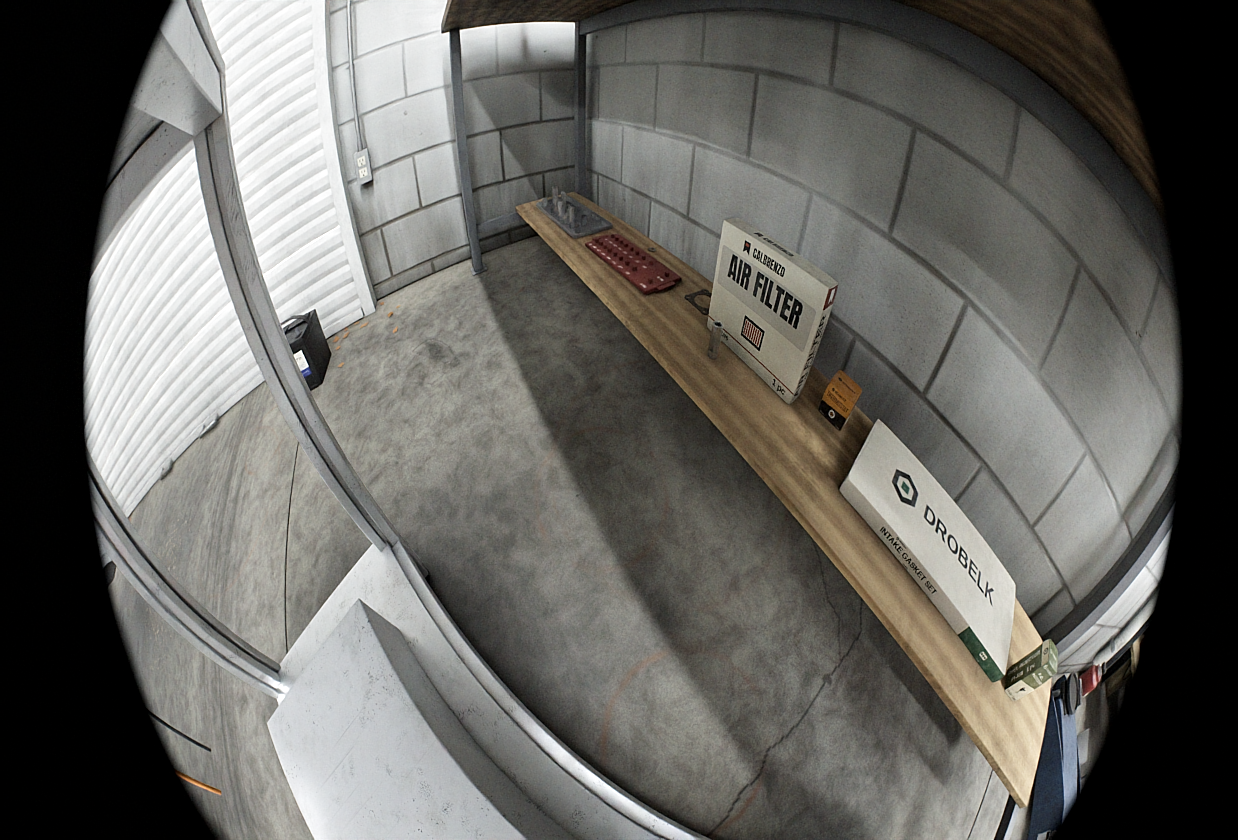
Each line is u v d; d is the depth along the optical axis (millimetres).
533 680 420
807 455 504
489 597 500
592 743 364
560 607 507
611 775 332
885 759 275
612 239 1000
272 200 569
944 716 276
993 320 322
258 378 731
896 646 415
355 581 334
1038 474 247
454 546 551
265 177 506
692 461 726
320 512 518
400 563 384
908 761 252
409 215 1081
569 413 799
